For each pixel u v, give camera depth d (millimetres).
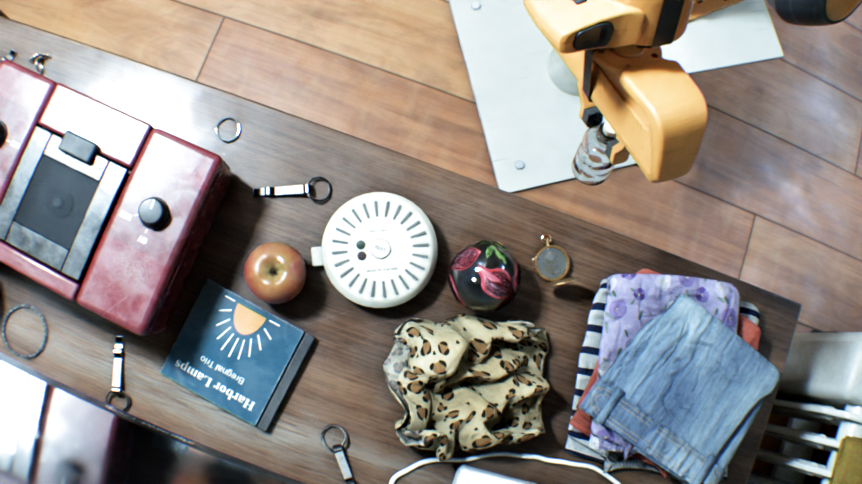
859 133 1663
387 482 873
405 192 917
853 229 1630
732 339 847
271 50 1559
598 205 1578
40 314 854
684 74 584
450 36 1596
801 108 1654
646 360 846
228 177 861
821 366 1021
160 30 1544
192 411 863
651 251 935
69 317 862
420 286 871
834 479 913
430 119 1569
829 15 473
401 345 888
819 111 1658
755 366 843
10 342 850
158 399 861
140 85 905
